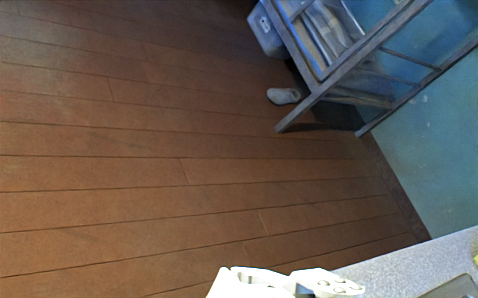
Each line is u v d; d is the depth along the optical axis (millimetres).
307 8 2862
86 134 1811
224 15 3127
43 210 1511
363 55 2397
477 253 1204
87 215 1607
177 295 1651
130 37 2341
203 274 1780
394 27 2307
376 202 2965
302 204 2457
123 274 1564
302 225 2348
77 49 2052
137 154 1922
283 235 2211
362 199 2876
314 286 221
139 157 1922
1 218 1403
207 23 2916
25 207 1475
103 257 1553
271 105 2835
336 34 2777
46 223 1491
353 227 2630
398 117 3201
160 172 1947
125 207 1731
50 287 1379
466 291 1040
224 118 2454
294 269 2121
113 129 1917
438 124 3029
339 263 2358
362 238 2624
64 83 1887
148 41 2419
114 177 1779
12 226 1411
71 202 1596
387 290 854
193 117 2295
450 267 1063
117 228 1655
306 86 3287
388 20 2306
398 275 906
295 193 2469
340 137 3167
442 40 3065
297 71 3334
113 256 1580
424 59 3128
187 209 1923
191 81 2457
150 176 1899
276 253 2107
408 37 3213
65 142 1725
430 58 3103
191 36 2711
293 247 2206
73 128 1787
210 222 1962
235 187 2193
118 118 1970
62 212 1552
